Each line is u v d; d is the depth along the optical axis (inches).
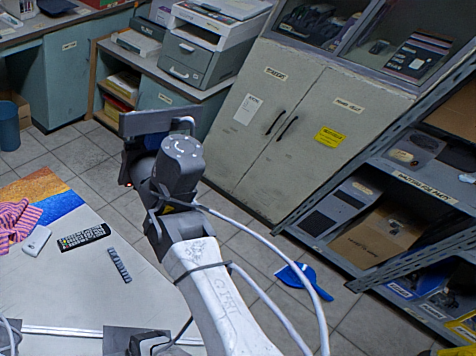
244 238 72.55
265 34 53.12
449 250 48.25
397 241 55.21
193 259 13.20
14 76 89.71
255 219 75.87
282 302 63.25
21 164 87.08
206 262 13.11
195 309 13.33
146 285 32.51
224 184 75.82
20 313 30.67
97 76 84.86
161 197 13.67
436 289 55.55
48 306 31.11
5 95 95.95
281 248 70.94
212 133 70.76
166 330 28.67
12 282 32.65
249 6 55.73
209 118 72.63
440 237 59.86
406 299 58.15
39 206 38.77
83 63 80.51
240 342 11.16
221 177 75.40
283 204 66.19
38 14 70.67
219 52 56.72
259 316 61.50
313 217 63.31
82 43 75.76
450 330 55.11
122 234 73.11
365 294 64.32
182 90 64.31
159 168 14.16
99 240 35.84
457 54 37.98
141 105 76.41
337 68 47.54
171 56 64.49
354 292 64.26
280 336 59.19
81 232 35.51
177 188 13.88
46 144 92.21
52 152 90.12
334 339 58.89
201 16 55.85
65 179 83.70
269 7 56.16
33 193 40.06
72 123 98.27
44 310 30.86
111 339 28.17
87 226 37.01
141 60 71.47
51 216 37.84
